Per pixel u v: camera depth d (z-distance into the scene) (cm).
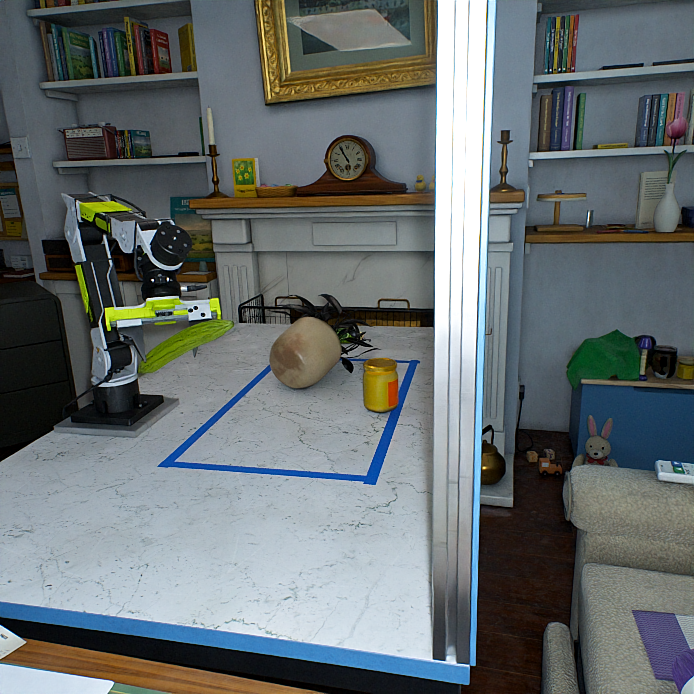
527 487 241.5
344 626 72.5
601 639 101.3
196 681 61.2
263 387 153.3
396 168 241.0
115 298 129.6
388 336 195.5
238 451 118.7
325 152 246.3
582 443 248.6
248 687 60.2
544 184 262.3
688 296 260.3
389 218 239.6
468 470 60.0
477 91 50.5
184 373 166.4
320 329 149.5
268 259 262.9
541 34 247.5
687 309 261.8
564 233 236.1
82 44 284.9
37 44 281.8
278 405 141.2
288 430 127.4
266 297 268.1
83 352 294.7
